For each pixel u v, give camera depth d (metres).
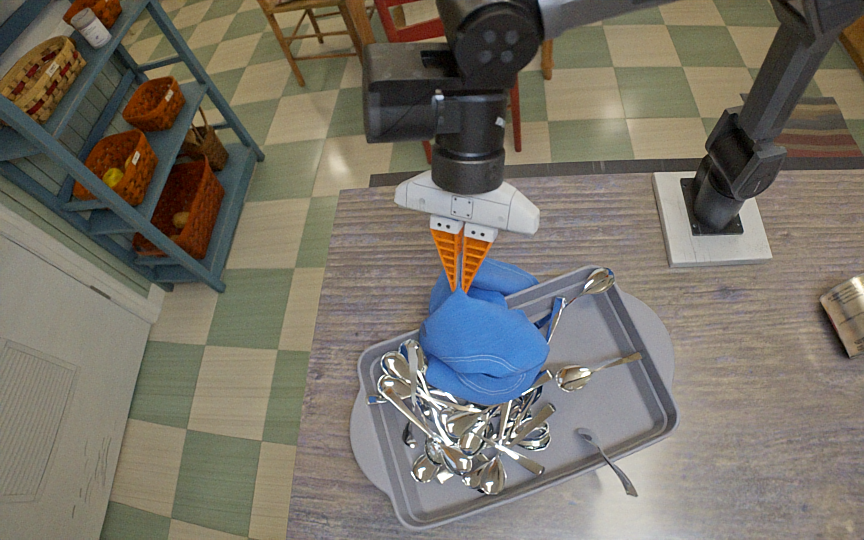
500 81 0.323
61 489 1.172
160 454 1.404
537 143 1.737
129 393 1.503
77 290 1.312
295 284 1.632
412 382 0.551
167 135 1.456
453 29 0.291
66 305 1.264
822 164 0.657
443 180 0.394
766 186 0.513
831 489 0.448
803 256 0.591
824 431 0.479
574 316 0.615
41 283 1.177
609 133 1.702
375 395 0.556
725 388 0.535
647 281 0.625
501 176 0.402
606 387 0.563
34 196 1.133
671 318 0.593
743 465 0.485
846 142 1.484
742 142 0.507
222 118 2.176
